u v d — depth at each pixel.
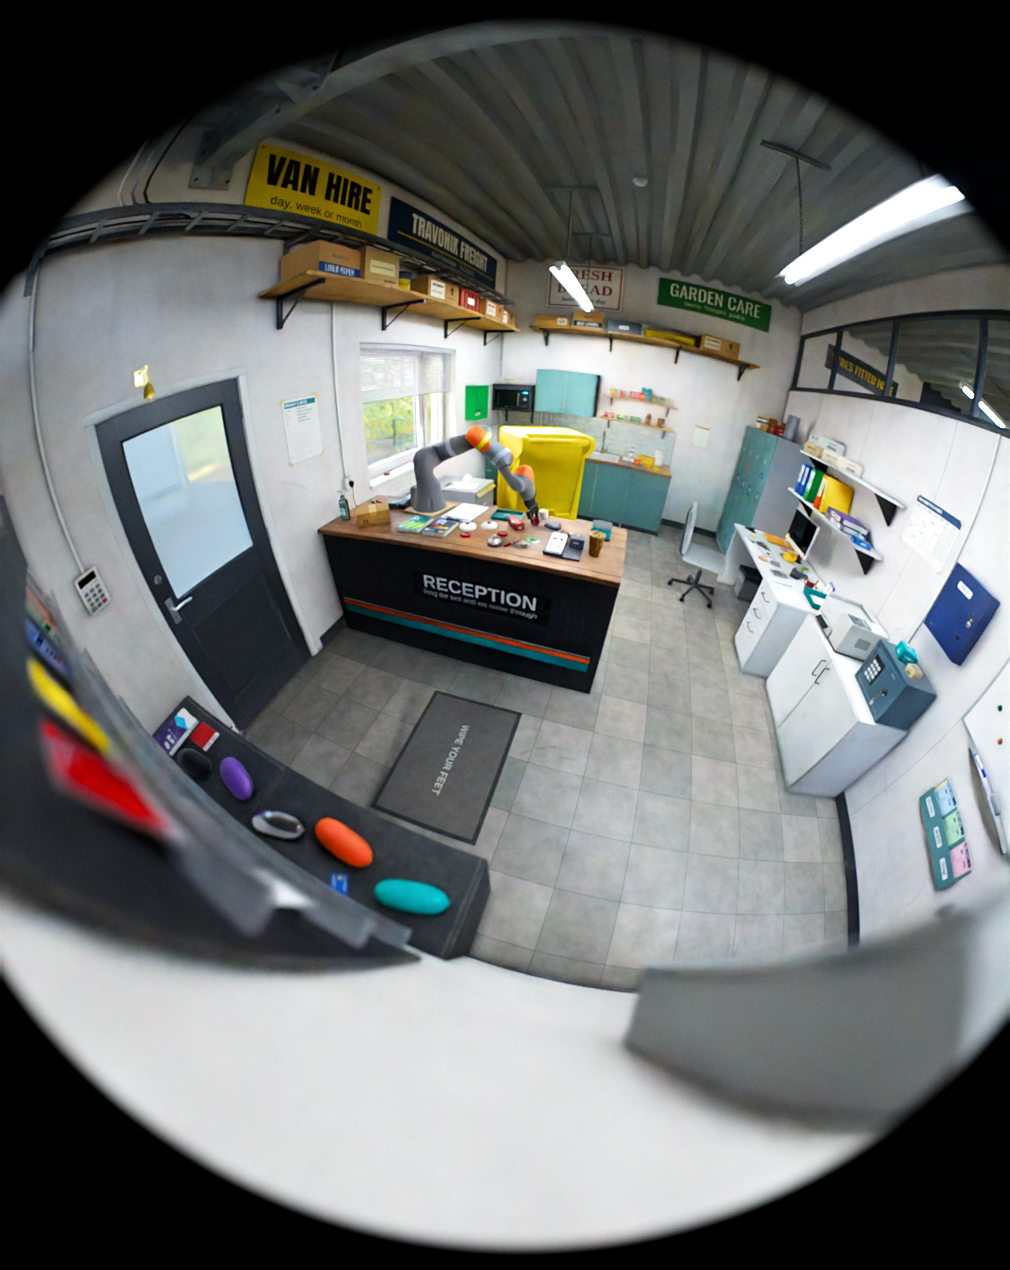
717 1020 0.137
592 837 1.620
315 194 0.688
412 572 2.170
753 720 2.220
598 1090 0.095
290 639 2.215
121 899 0.058
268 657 2.029
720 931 1.168
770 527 3.309
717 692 2.427
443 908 0.768
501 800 1.767
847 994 0.061
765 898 1.260
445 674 2.441
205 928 0.105
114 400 0.567
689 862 1.485
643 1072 0.125
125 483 0.806
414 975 0.361
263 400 1.373
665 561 3.992
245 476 1.489
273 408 1.464
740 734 2.128
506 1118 0.055
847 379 2.560
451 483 3.509
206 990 0.061
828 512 2.057
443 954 0.682
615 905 1.337
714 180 0.679
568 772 1.918
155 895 0.090
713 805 1.737
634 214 1.505
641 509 4.361
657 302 2.974
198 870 0.171
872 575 1.760
